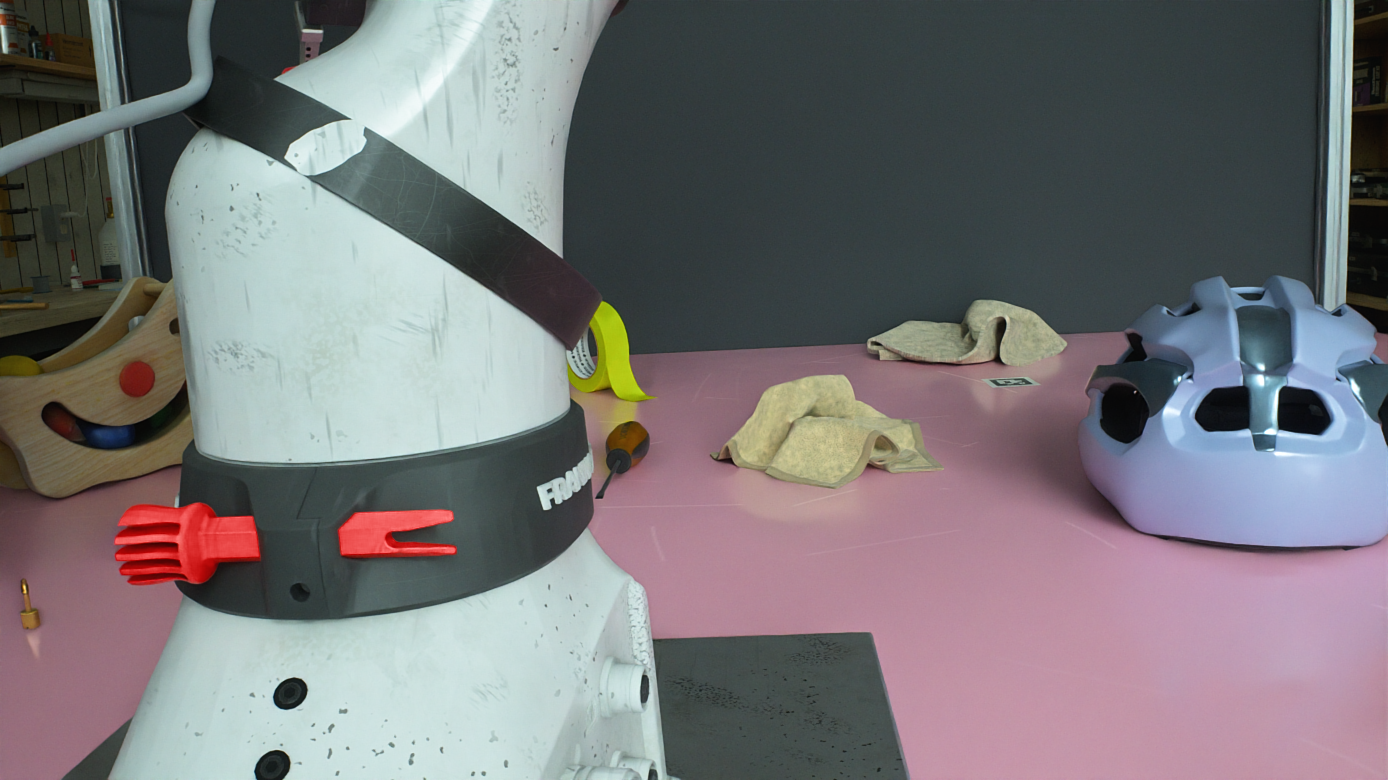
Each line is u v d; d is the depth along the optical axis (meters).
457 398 0.284
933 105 1.395
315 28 0.823
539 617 0.290
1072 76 1.380
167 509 0.265
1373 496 0.570
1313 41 1.356
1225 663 0.470
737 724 0.420
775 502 0.754
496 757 0.255
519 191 0.293
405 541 0.271
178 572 0.259
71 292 2.904
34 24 3.285
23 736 0.461
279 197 0.265
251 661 0.262
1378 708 0.420
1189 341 0.609
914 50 1.384
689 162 1.423
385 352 0.274
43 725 0.471
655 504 0.765
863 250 1.431
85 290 2.952
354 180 0.265
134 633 0.575
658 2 1.390
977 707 0.446
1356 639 0.483
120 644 0.560
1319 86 1.361
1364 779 0.372
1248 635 0.496
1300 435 0.570
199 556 0.262
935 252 1.427
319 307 0.270
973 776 0.395
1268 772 0.382
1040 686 0.461
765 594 0.586
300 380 0.273
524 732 0.264
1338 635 0.488
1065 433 0.900
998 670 0.479
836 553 0.643
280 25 1.419
